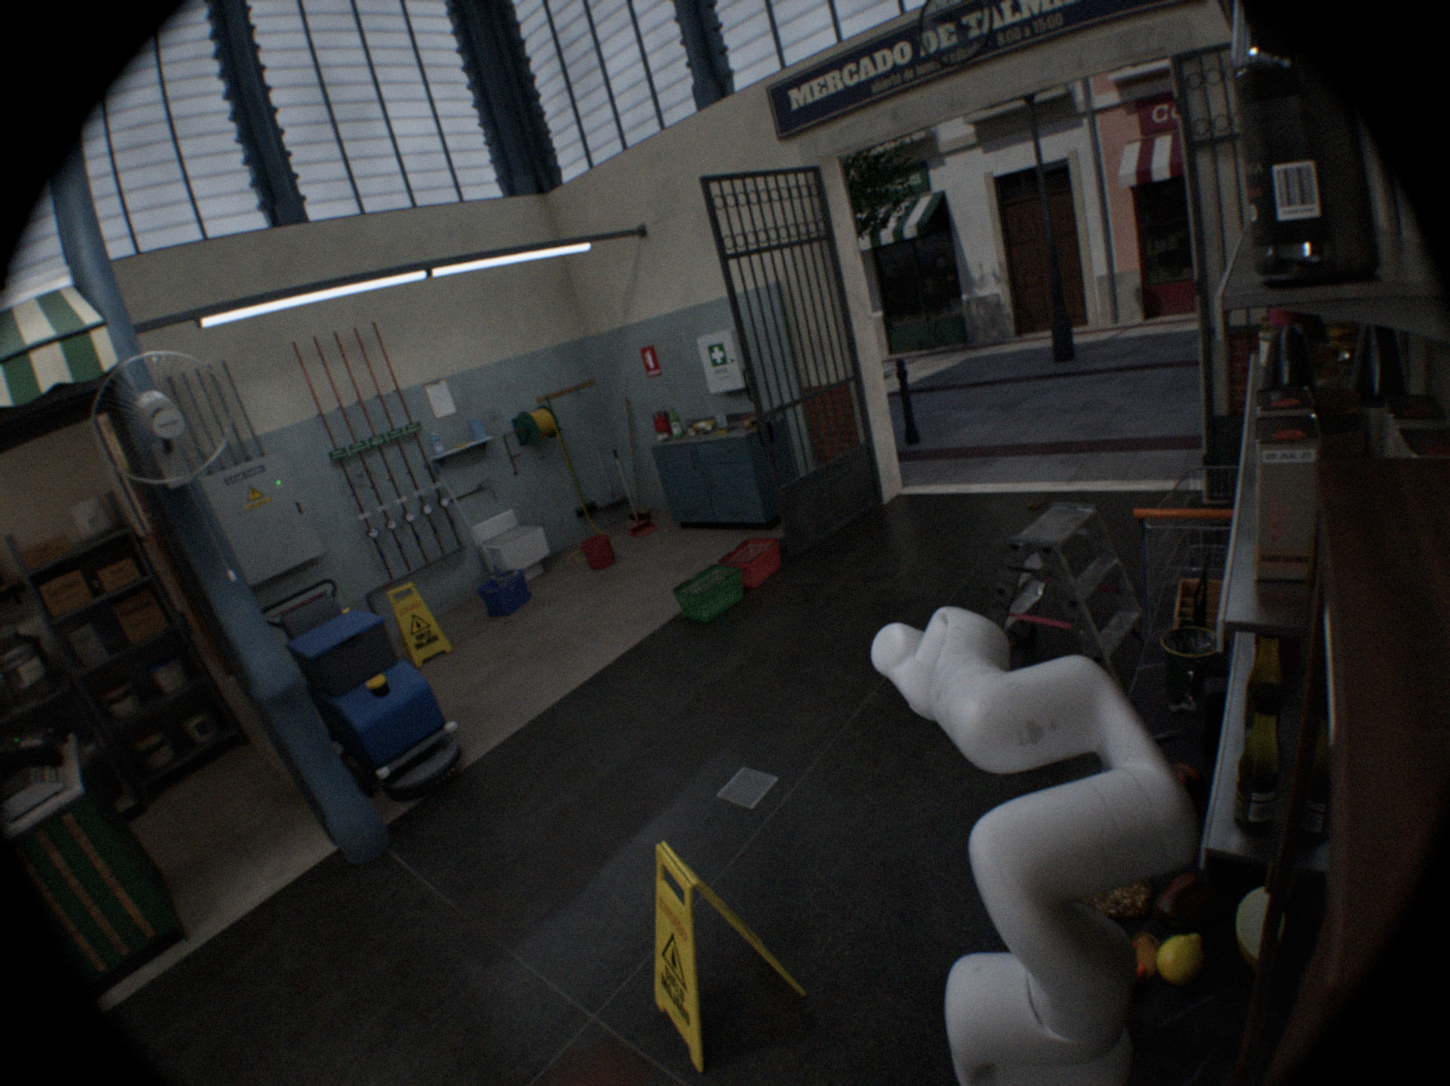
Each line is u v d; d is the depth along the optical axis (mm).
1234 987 831
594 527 6939
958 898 2117
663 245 6134
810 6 4631
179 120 4432
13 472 3682
